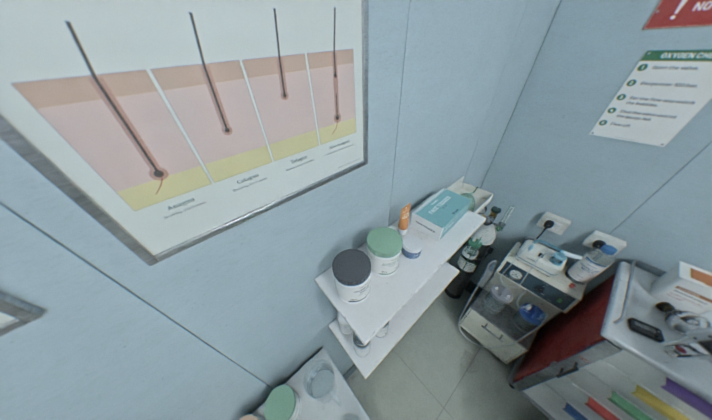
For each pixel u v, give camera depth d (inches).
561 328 45.11
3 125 6.79
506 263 47.66
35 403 11.54
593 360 32.63
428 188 32.67
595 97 33.30
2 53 6.35
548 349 44.18
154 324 13.87
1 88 6.59
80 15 6.88
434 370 57.17
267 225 16.04
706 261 32.06
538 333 55.33
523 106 40.52
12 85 6.68
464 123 30.09
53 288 9.79
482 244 53.89
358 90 15.32
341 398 28.88
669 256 34.69
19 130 7.14
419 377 56.20
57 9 6.58
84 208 8.88
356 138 17.44
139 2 7.49
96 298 11.08
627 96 30.87
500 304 54.76
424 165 28.17
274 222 16.34
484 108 32.18
